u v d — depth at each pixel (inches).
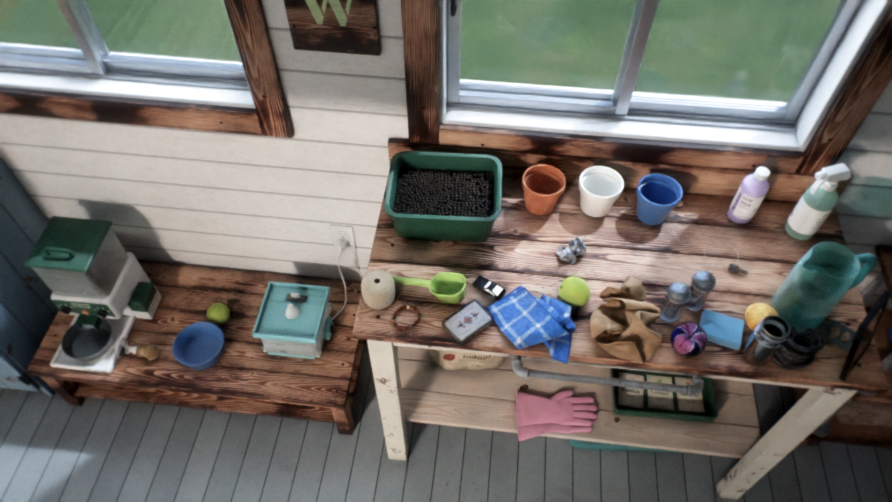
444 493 85.41
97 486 86.05
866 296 77.98
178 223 86.33
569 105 66.74
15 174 82.16
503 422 80.58
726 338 58.82
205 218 84.82
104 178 80.79
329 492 85.50
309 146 72.43
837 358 58.68
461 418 80.87
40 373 83.59
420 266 64.45
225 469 87.25
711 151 65.58
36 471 87.22
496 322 60.47
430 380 83.79
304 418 88.62
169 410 92.02
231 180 78.39
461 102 67.99
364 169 74.30
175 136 73.61
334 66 63.53
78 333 85.93
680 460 87.92
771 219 67.82
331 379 83.01
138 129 73.41
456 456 88.20
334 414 84.89
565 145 67.09
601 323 58.43
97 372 83.64
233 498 85.10
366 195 77.75
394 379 69.19
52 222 80.48
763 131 66.14
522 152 68.39
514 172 70.54
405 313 61.35
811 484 86.16
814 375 57.73
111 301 82.01
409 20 57.76
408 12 57.16
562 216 68.06
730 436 79.60
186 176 78.75
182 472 87.05
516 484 86.07
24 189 84.00
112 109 70.40
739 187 65.52
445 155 67.04
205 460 87.95
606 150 67.00
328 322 85.02
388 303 60.86
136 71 71.02
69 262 77.04
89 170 79.93
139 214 85.75
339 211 80.65
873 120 61.54
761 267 64.36
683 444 79.01
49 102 70.66
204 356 84.49
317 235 84.97
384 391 71.76
